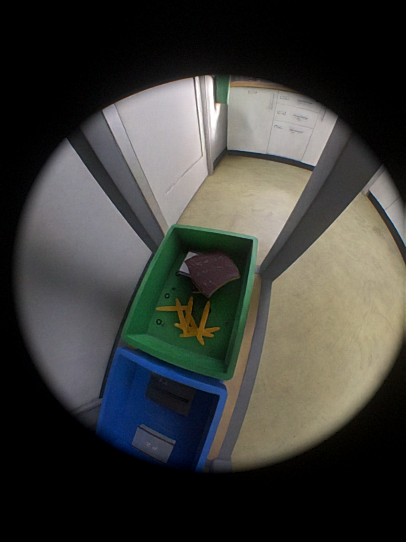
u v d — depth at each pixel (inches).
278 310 23.02
